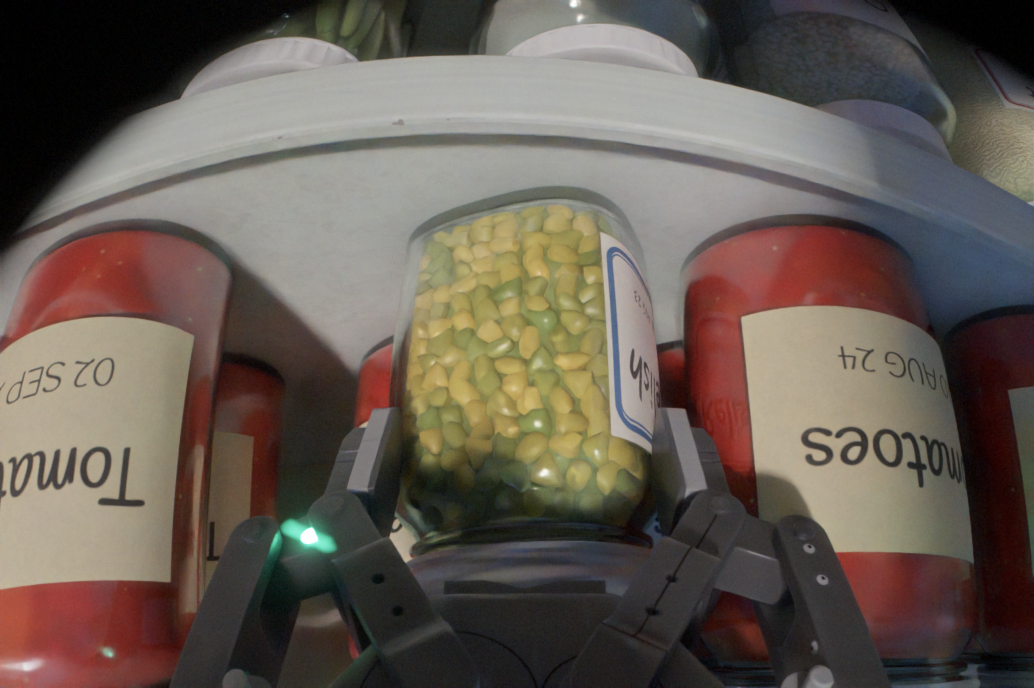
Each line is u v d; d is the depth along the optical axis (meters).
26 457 0.115
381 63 0.105
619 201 0.171
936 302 0.221
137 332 0.132
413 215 0.168
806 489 0.176
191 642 0.115
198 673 0.112
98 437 0.128
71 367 0.119
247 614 0.121
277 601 0.143
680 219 0.181
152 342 0.137
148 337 0.135
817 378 0.172
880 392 0.170
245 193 0.133
